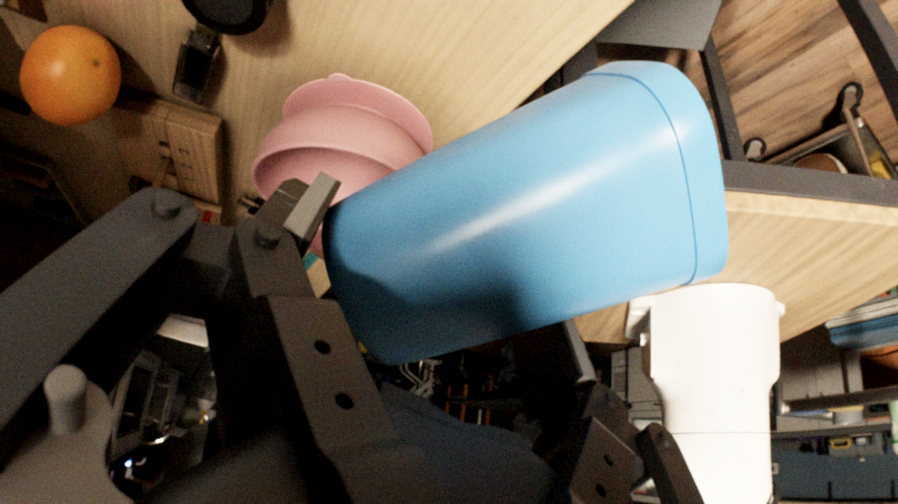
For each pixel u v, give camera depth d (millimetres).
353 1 215
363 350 3592
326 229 113
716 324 396
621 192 99
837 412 967
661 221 102
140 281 58
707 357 393
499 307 109
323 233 113
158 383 876
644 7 726
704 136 95
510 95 268
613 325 572
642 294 116
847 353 2238
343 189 355
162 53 254
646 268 108
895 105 327
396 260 104
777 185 289
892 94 330
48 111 213
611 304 117
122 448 657
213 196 394
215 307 80
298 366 56
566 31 218
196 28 226
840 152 1105
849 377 2185
